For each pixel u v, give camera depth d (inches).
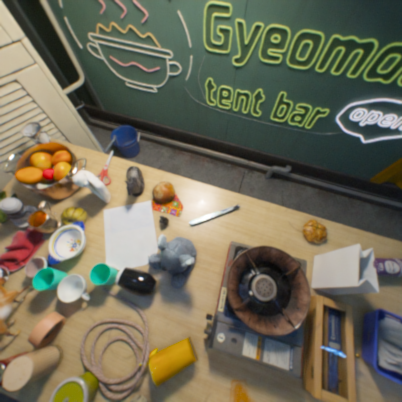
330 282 29.15
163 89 58.83
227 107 56.73
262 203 38.98
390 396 28.02
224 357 29.67
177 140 76.89
